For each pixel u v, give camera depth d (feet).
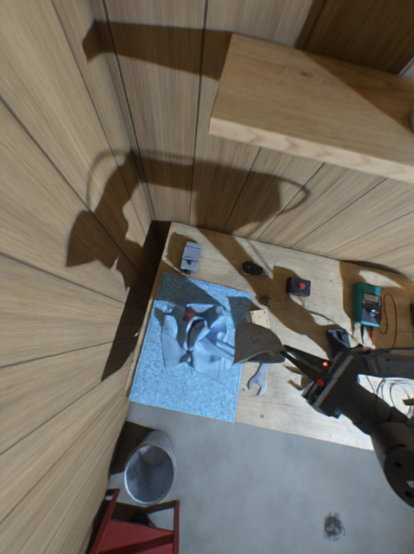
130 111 1.332
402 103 0.850
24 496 1.278
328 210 1.827
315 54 0.887
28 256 0.883
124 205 1.758
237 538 4.144
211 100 1.165
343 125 0.789
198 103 1.196
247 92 0.793
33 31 0.689
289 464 4.551
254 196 1.858
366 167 0.801
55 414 1.422
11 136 0.697
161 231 3.007
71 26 0.830
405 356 1.674
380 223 1.845
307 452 4.640
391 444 0.775
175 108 1.252
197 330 2.166
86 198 1.198
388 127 0.806
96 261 1.495
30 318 0.979
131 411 4.569
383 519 4.427
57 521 1.915
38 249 0.929
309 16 0.800
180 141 1.468
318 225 2.068
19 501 1.237
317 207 1.820
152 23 0.914
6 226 0.754
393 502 4.523
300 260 2.617
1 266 0.771
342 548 4.239
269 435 4.666
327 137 0.766
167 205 2.306
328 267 2.623
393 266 2.541
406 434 0.801
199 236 2.589
